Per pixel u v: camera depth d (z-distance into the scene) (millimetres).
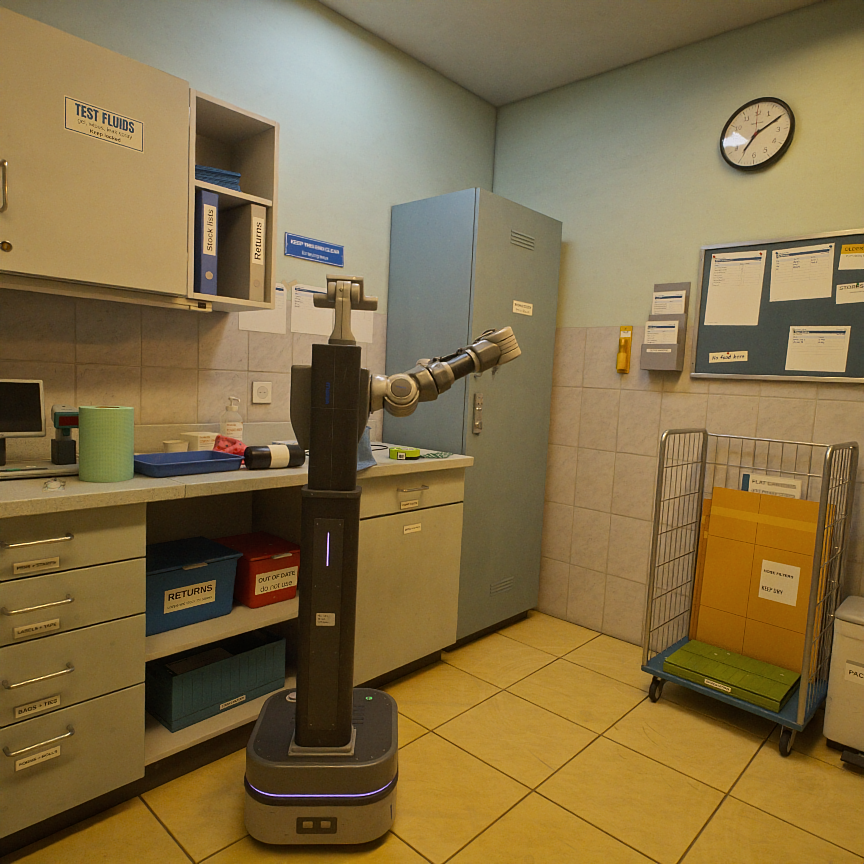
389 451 2325
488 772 1904
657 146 2760
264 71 2334
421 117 2949
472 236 2539
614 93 2890
